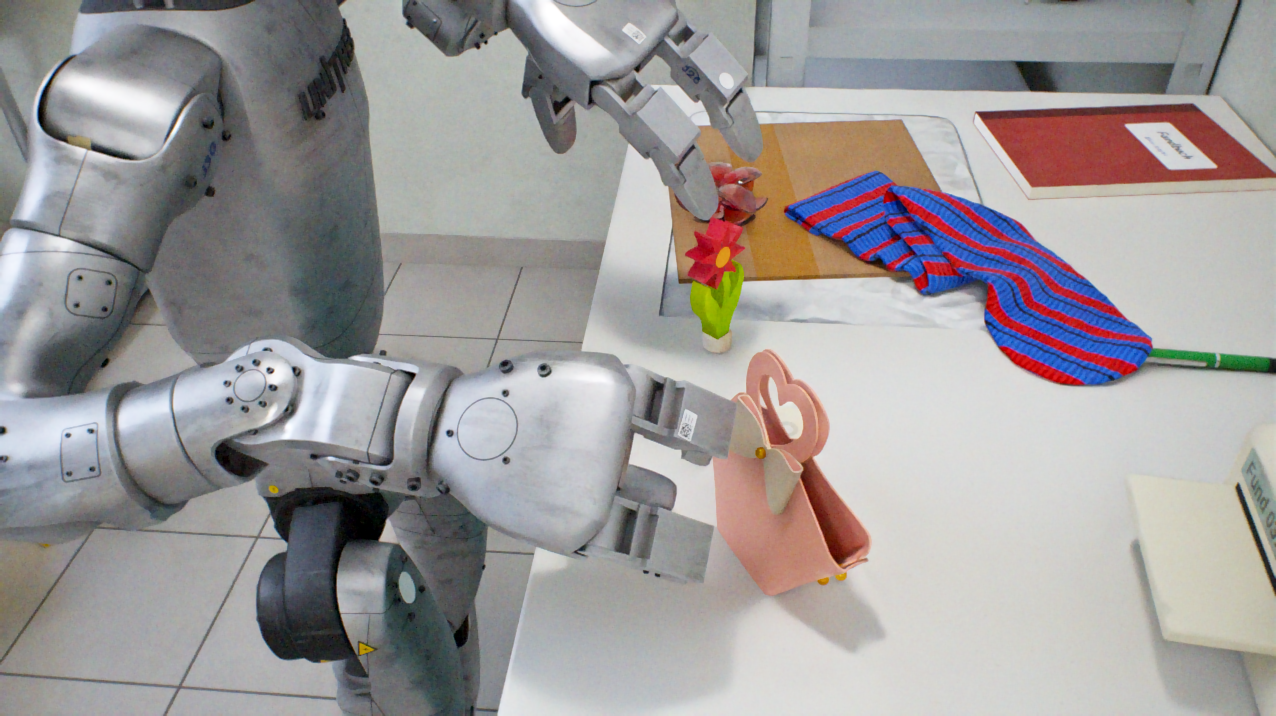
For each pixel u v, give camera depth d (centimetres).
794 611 50.4
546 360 42.6
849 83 151.4
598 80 54.9
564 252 239.8
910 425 61.2
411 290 236.4
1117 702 46.0
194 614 162.6
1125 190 82.9
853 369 65.7
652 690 46.9
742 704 46.3
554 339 219.9
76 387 50.5
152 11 55.4
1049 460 58.6
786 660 48.1
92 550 173.9
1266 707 44.0
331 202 64.9
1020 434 60.4
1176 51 100.0
